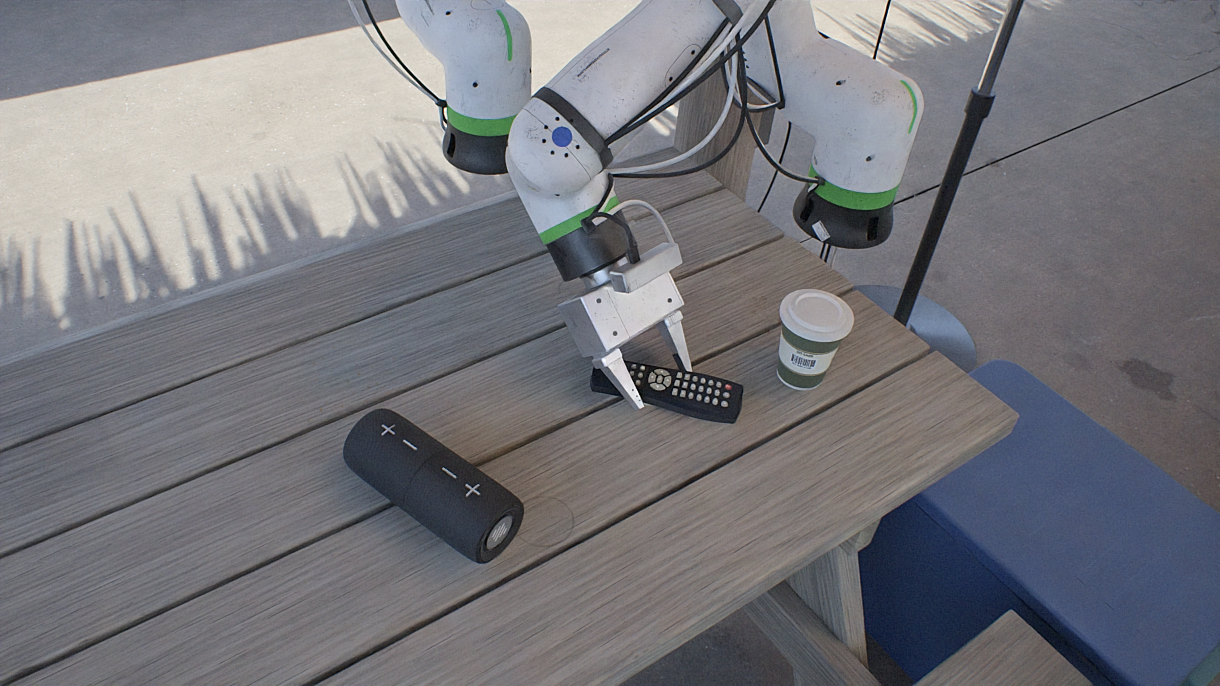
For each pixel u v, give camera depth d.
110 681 0.841
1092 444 1.588
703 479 1.061
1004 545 1.420
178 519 0.975
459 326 1.225
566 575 0.957
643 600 0.941
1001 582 1.405
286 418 1.088
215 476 1.020
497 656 0.886
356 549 0.963
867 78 1.288
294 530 0.975
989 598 1.440
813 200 1.406
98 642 0.879
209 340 1.176
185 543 0.954
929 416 1.158
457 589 0.937
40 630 0.872
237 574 0.938
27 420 1.060
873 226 1.408
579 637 0.906
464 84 1.403
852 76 1.298
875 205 1.370
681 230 1.414
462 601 0.934
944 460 1.106
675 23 0.948
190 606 0.902
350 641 0.887
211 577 0.927
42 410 1.072
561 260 1.097
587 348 1.108
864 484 1.071
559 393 1.147
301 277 1.277
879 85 1.275
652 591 0.949
